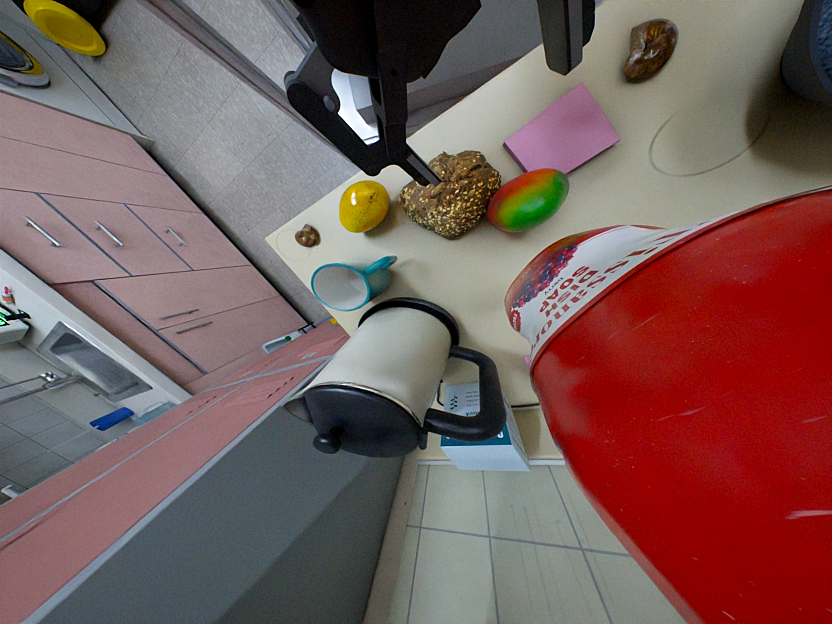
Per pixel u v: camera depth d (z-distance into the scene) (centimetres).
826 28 12.6
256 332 116.7
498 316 32.2
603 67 18.7
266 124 104.2
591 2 9.0
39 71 91.9
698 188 20.9
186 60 99.0
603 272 5.4
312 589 21.6
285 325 134.1
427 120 78.5
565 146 21.0
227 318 107.9
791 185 19.5
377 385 16.7
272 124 103.6
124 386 94.6
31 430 81.8
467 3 8.1
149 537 15.7
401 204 26.5
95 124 101.9
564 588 20.4
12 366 84.3
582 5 9.1
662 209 22.3
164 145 121.3
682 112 18.9
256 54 92.0
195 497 18.4
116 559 14.4
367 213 24.6
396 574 26.7
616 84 19.0
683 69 17.8
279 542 21.3
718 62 17.3
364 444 17.9
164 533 16.3
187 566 16.4
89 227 82.8
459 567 24.5
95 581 13.5
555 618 19.1
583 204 23.5
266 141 107.9
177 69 101.6
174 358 85.6
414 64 9.4
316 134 76.5
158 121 115.6
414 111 78.2
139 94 111.1
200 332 95.7
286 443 26.1
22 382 79.0
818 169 18.7
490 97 21.2
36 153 80.8
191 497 18.2
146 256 93.1
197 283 104.5
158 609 14.7
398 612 23.1
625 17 17.2
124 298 81.1
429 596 23.3
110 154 100.9
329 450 16.0
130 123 117.9
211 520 18.5
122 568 14.4
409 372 19.3
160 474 22.6
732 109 18.2
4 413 79.3
